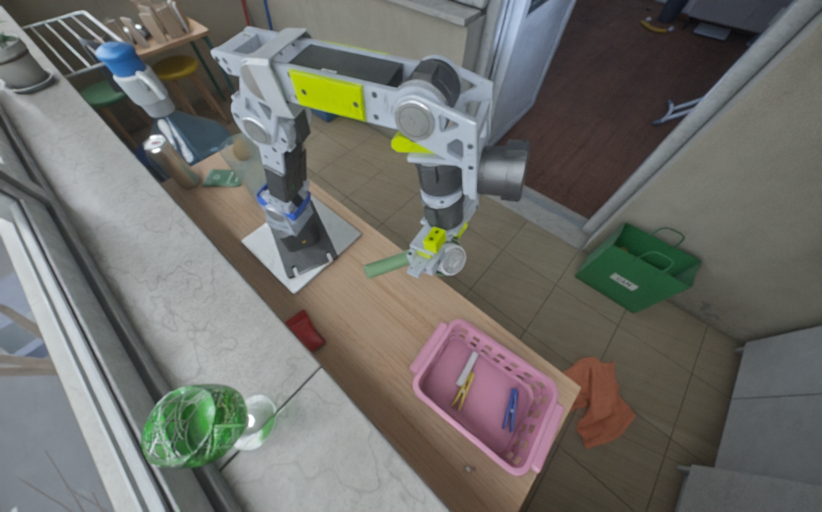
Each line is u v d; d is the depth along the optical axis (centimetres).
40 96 83.0
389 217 177.4
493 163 30.8
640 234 130.7
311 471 36.1
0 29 108.0
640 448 113.6
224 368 42.8
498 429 50.5
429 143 29.0
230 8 226.3
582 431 115.6
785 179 89.7
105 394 34.5
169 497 29.3
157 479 30.1
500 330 60.2
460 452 49.1
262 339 45.0
